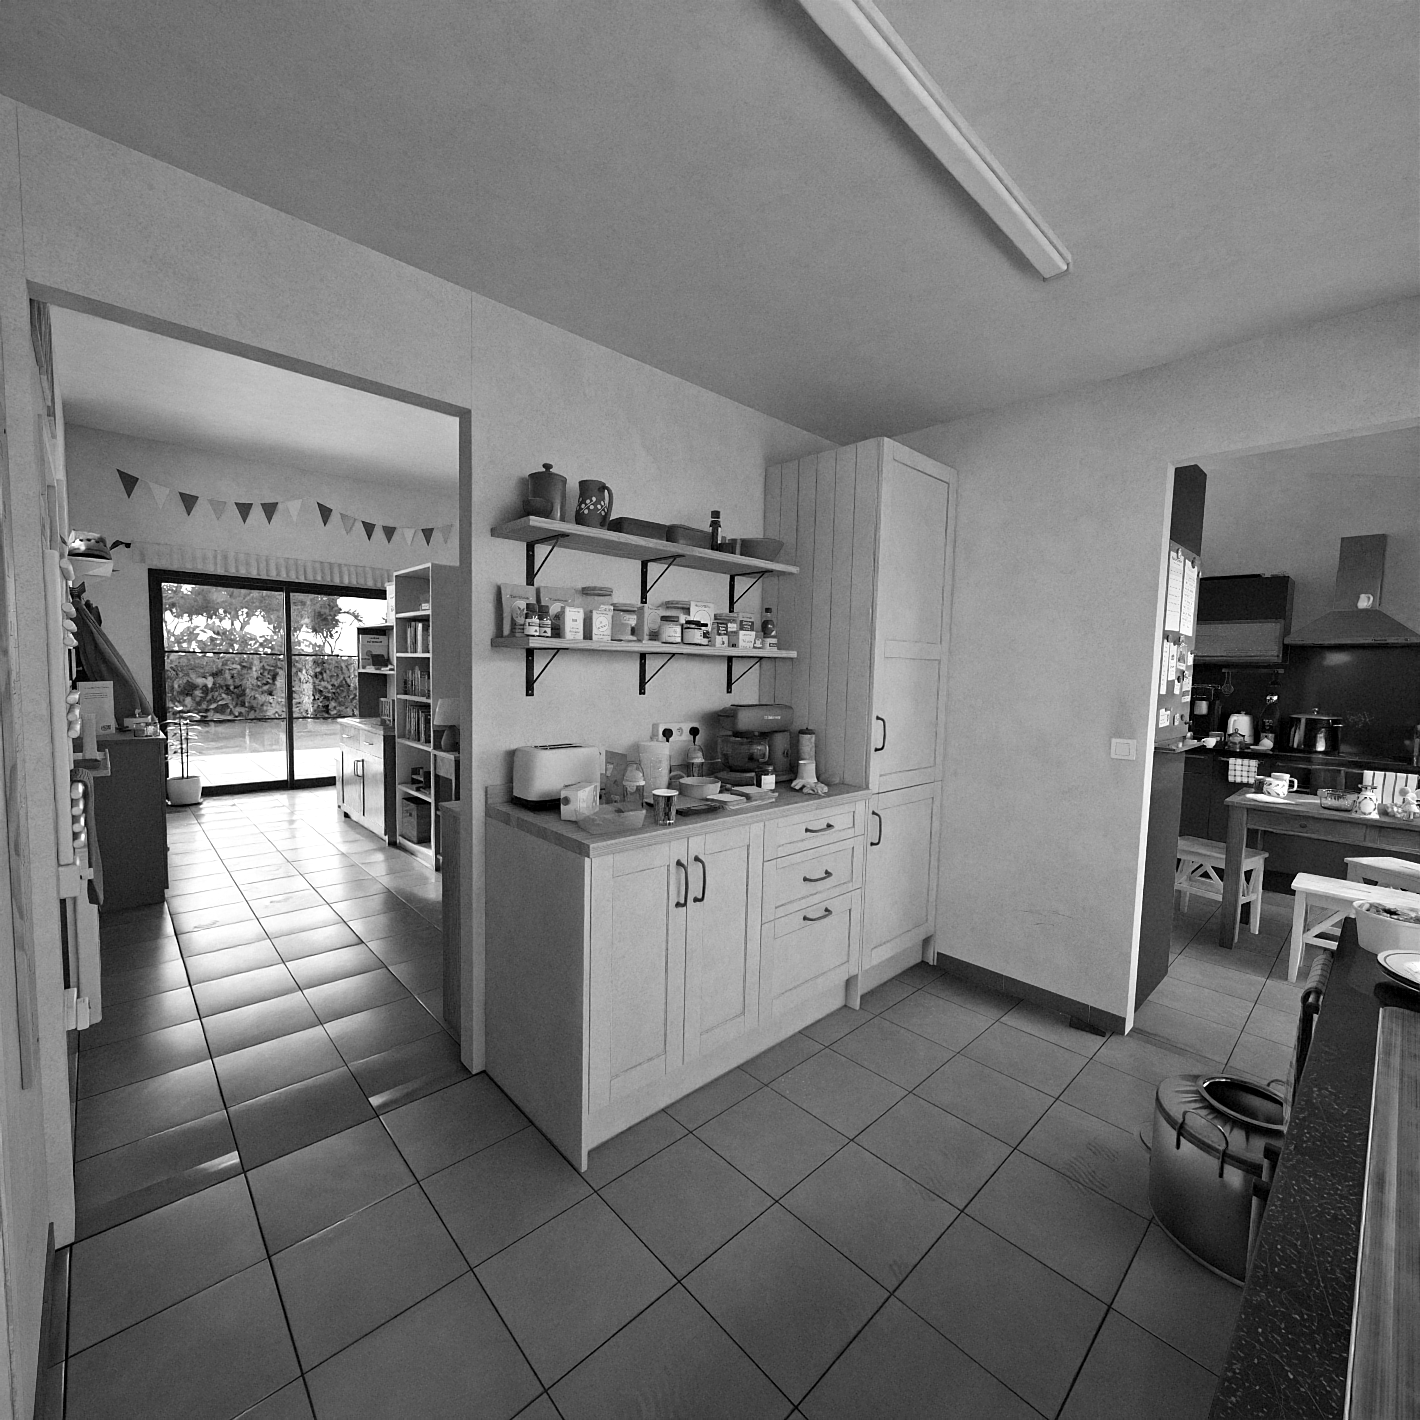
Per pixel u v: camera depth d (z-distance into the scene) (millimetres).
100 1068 2167
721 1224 1617
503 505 2111
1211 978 3007
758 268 1847
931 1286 1467
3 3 1141
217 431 5636
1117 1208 1694
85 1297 1396
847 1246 1563
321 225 1707
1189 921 3705
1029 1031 2524
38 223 1375
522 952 1976
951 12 1118
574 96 1301
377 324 1825
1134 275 1839
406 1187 1709
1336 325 2026
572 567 2299
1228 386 2222
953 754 2979
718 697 2831
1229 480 4736
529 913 1935
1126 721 2474
